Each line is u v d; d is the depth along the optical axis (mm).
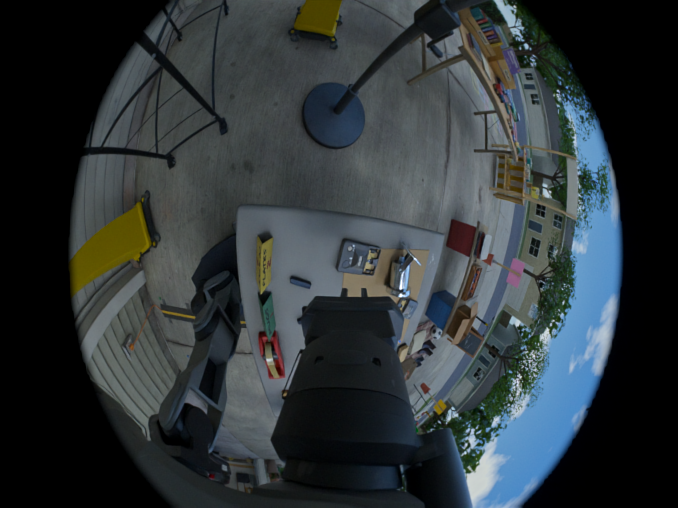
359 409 51
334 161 1019
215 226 820
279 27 461
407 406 60
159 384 430
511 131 754
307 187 1008
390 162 1175
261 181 876
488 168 1901
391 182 1234
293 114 808
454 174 1523
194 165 627
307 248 375
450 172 1485
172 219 636
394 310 156
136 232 353
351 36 670
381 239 449
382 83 919
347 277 442
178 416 104
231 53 421
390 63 861
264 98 690
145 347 410
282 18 420
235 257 795
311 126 838
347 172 1078
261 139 787
